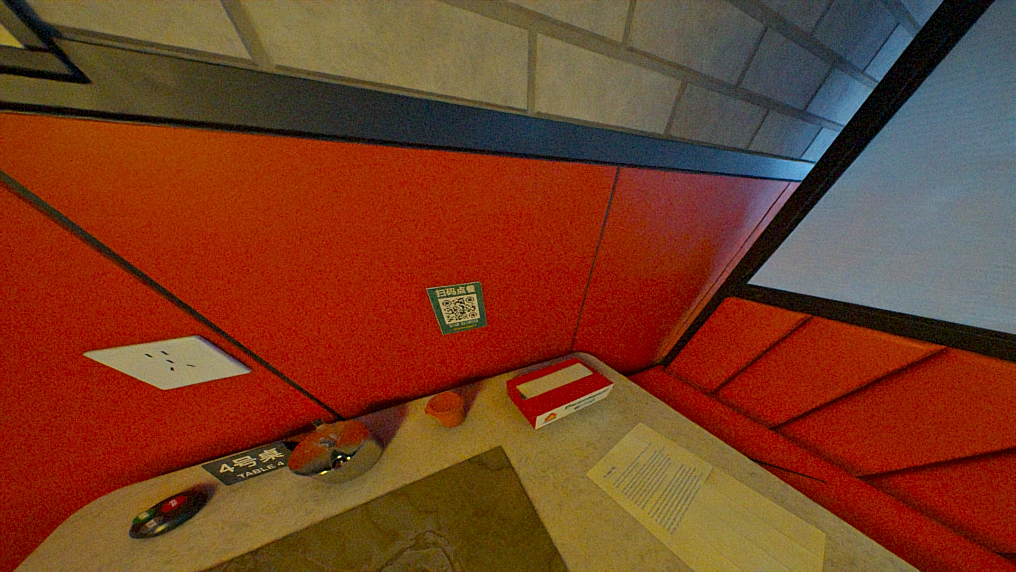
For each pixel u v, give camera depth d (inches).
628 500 11.94
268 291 10.33
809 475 21.83
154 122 6.55
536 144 10.70
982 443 16.32
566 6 8.28
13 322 7.88
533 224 13.54
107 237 7.51
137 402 11.15
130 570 9.75
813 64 14.13
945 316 16.79
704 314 30.17
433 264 12.66
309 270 10.44
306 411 15.94
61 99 5.72
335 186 8.94
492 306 16.57
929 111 14.76
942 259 16.13
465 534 10.67
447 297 14.26
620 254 18.54
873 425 20.27
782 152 18.39
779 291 23.58
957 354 16.20
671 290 26.39
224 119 6.86
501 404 17.97
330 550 10.20
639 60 10.35
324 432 13.02
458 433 15.65
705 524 11.01
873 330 19.03
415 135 8.80
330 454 11.86
